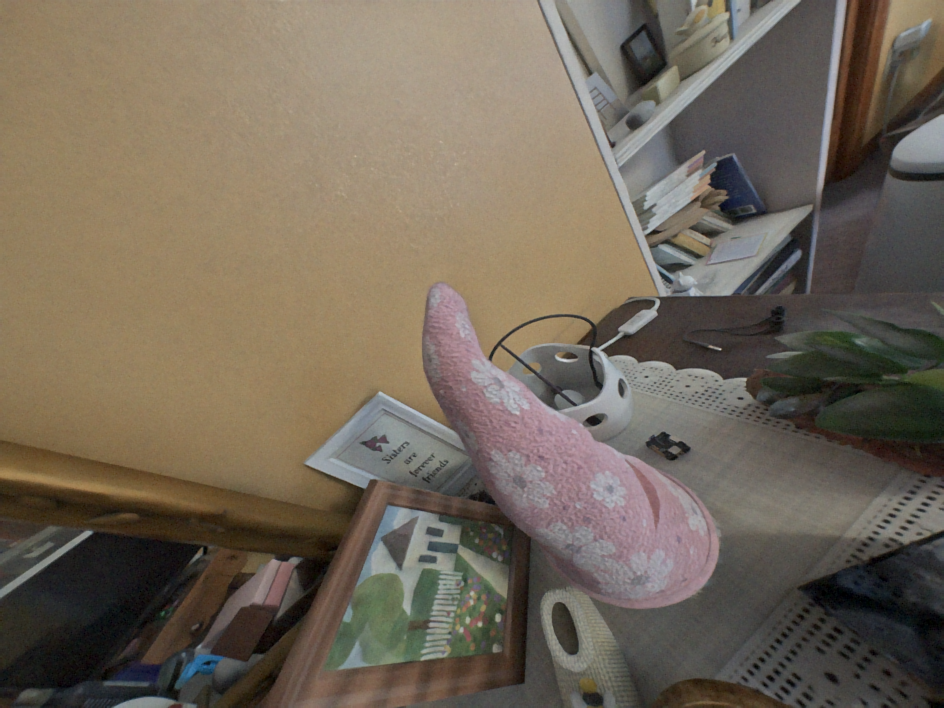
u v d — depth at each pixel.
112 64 0.179
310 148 0.236
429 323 0.150
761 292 0.764
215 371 0.271
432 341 0.146
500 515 0.289
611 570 0.147
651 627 0.205
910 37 0.938
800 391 0.196
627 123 0.395
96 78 0.178
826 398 0.184
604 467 0.146
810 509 0.198
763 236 0.687
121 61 0.180
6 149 0.174
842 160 1.164
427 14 0.235
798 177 0.643
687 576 0.154
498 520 0.285
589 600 0.226
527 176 0.330
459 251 0.330
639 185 0.718
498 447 0.133
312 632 0.164
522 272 0.382
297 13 0.204
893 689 0.142
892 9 0.893
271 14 0.199
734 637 0.181
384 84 0.241
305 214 0.253
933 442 0.149
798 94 0.535
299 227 0.255
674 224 0.603
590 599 0.236
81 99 0.179
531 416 0.136
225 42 0.195
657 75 0.577
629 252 0.459
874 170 1.157
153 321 0.237
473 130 0.285
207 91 0.200
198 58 0.193
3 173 0.177
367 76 0.234
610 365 0.252
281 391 0.305
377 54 0.231
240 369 0.279
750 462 0.234
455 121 0.275
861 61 0.937
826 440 0.217
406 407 0.358
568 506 0.140
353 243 0.279
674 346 0.354
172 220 0.218
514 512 0.149
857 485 0.193
